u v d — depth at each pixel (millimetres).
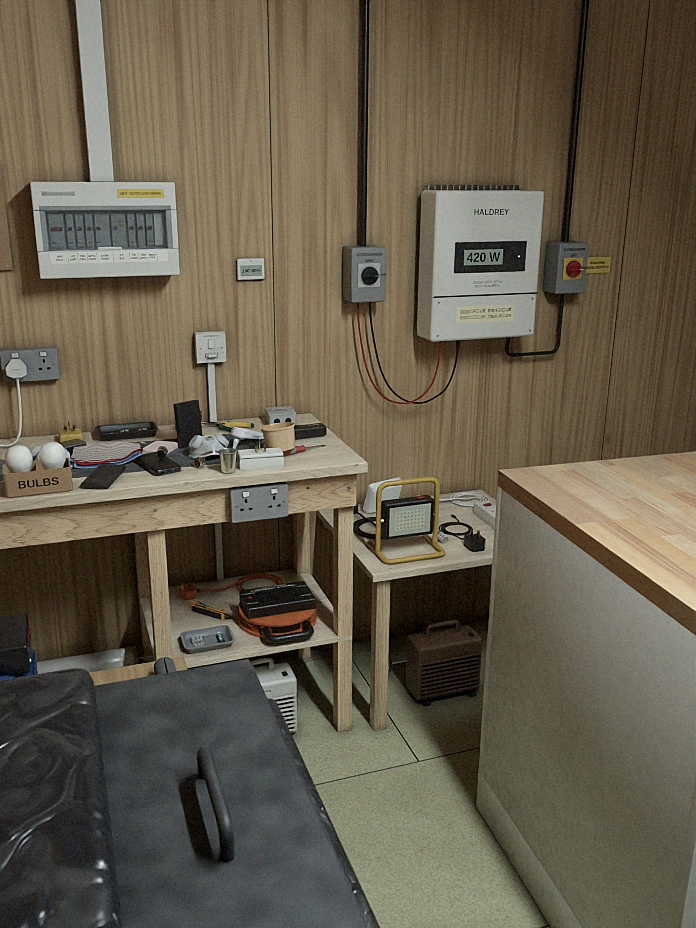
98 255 2237
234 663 1109
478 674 2677
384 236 2594
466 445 2914
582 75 2606
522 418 2955
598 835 1638
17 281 2295
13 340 2336
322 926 721
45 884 698
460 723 2562
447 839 2113
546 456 3037
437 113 2533
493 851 2077
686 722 1348
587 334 2939
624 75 2693
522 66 2575
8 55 2131
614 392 3050
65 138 2229
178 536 2669
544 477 1880
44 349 2340
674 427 3188
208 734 967
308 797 871
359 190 2526
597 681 1594
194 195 2377
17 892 690
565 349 2928
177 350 2492
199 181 2370
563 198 2752
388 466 2839
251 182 2417
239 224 2441
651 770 1451
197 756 888
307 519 2743
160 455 2196
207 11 2248
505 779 2030
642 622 1440
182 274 2431
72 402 2438
